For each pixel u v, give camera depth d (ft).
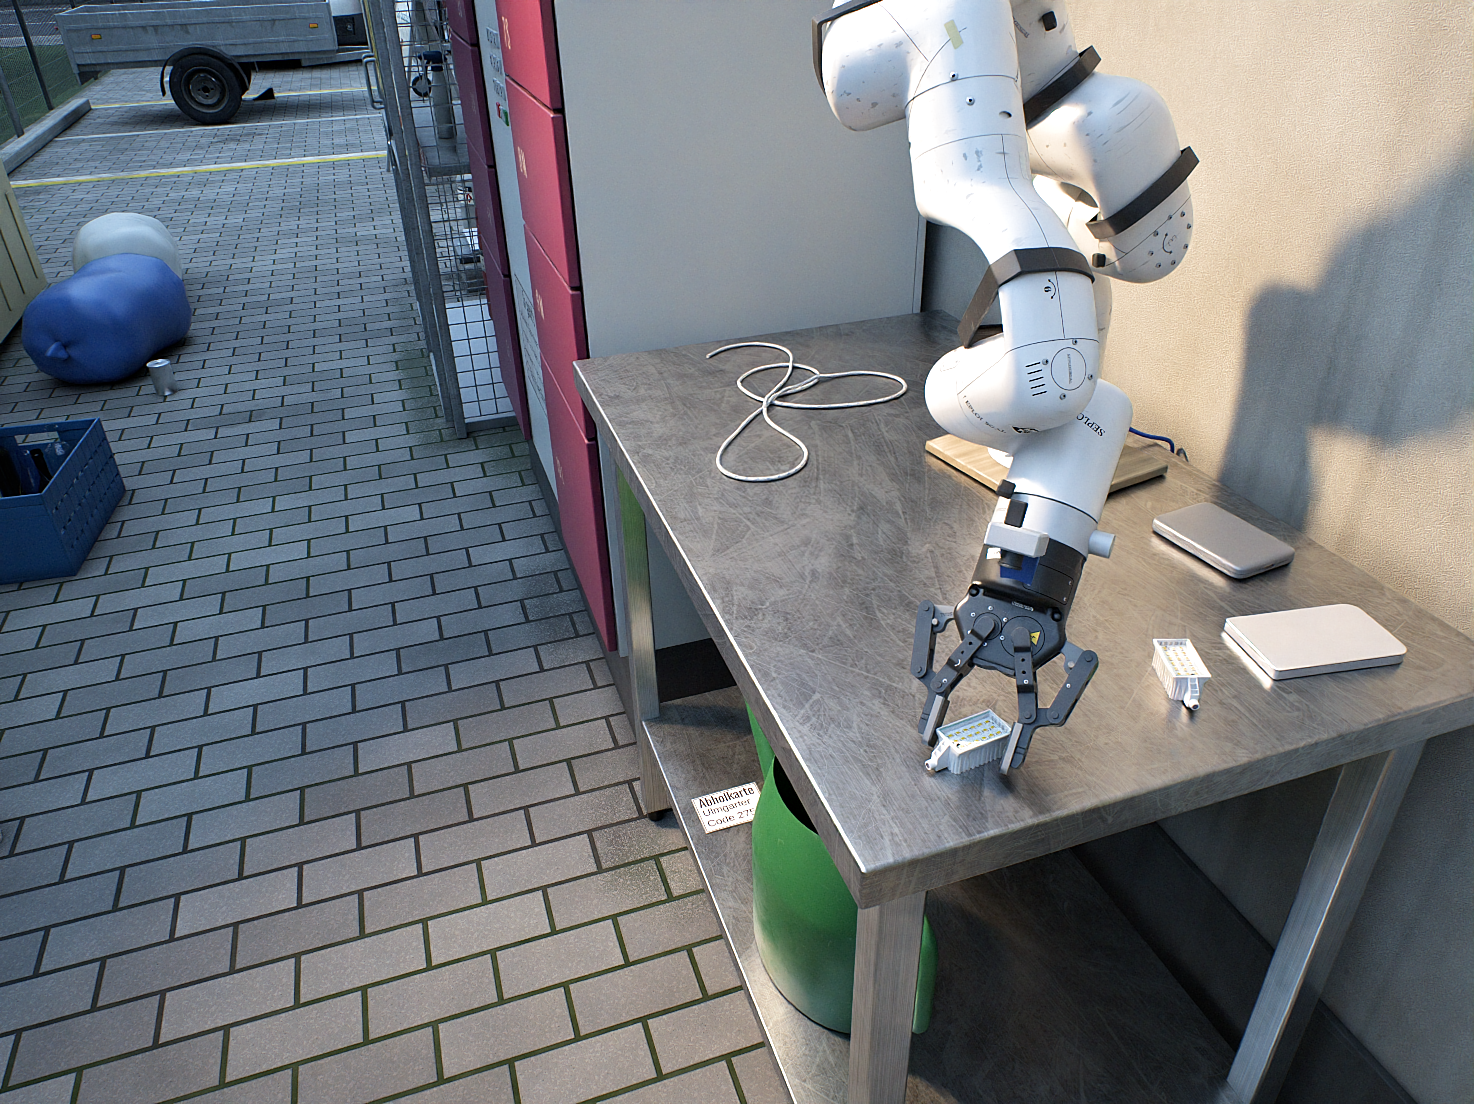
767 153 5.000
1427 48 2.850
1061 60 2.972
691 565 3.360
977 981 4.374
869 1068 2.890
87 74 29.022
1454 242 2.879
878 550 3.411
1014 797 2.451
